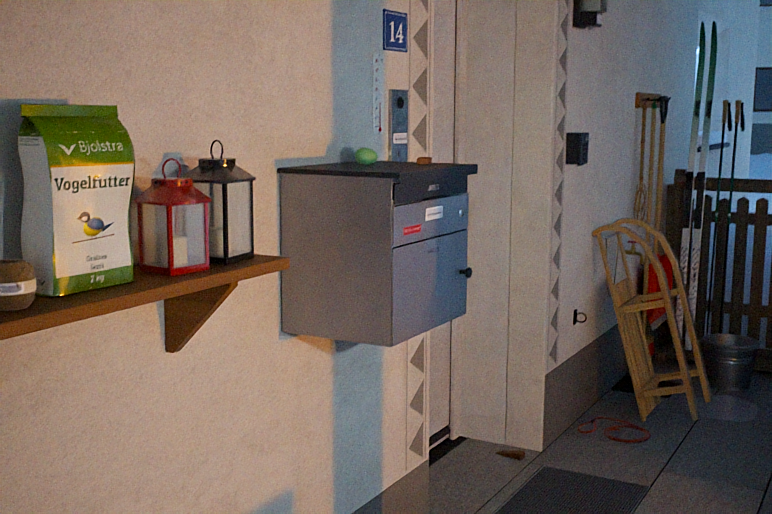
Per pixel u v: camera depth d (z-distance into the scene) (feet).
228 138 6.508
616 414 14.715
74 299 4.728
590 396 15.028
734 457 12.907
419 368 9.449
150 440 6.055
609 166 14.959
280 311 7.228
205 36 6.213
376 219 6.695
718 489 11.806
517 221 12.815
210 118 6.324
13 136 4.942
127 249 5.147
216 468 6.683
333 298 6.966
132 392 5.875
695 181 17.955
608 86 14.554
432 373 12.879
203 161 5.854
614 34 14.617
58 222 4.758
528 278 12.846
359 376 8.393
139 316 5.876
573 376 14.123
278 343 7.238
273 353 7.190
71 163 4.772
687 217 17.895
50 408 5.307
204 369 6.478
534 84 12.441
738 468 12.508
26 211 4.791
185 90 6.084
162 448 6.162
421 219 7.017
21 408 5.128
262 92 6.807
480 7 12.668
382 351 8.737
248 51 6.627
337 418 8.112
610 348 15.875
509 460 12.746
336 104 7.698
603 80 14.293
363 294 6.832
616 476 12.208
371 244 6.743
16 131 4.956
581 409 14.637
